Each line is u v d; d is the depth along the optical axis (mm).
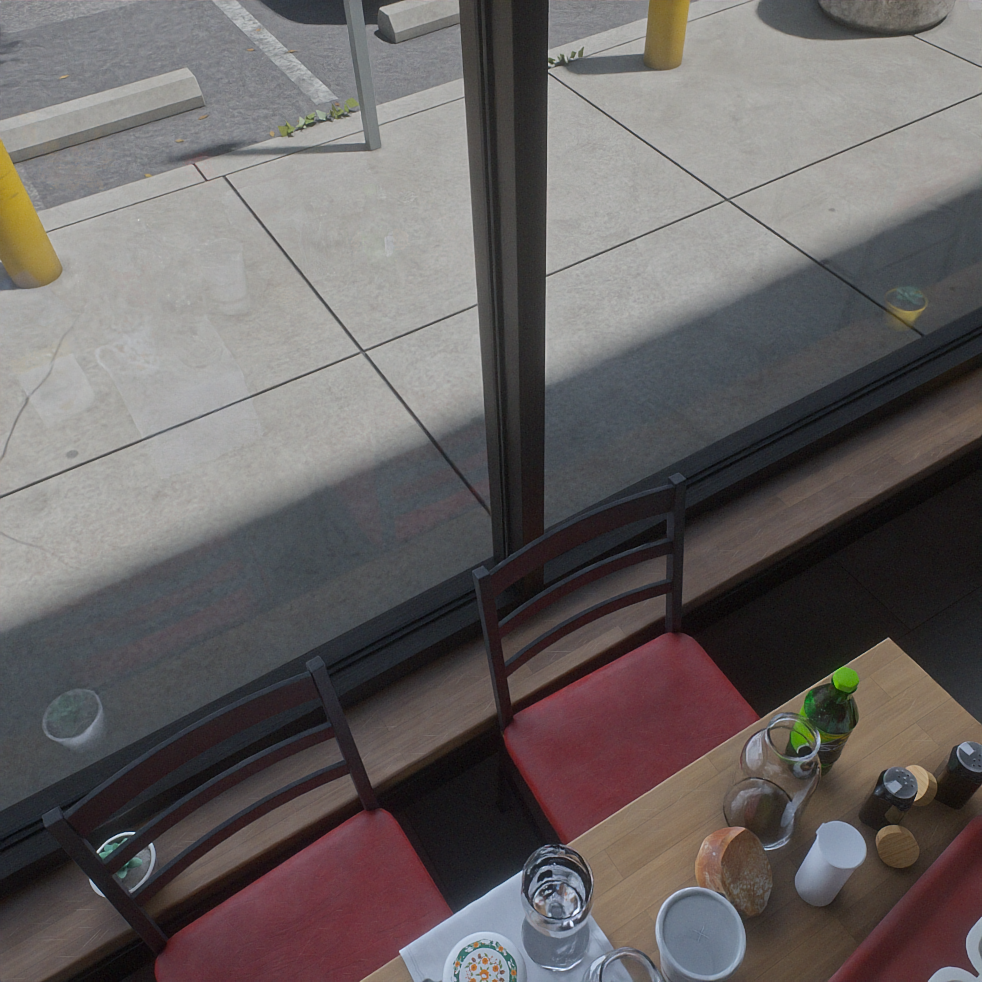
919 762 1258
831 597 2311
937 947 1110
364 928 1405
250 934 1408
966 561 2369
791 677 2173
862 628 2252
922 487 2418
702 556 1845
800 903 1147
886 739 1280
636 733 1591
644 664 1684
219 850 1502
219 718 1260
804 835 1200
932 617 2269
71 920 1442
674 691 1640
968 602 2291
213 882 1473
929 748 1270
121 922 1437
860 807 1221
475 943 1019
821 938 1121
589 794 1529
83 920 1441
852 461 1995
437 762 1957
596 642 1725
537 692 1669
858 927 1128
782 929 1129
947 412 2079
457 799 2008
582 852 1194
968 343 2162
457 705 1651
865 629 2250
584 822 1503
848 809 1220
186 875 1479
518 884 1168
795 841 1195
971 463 2497
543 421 1426
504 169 1109
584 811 1514
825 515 1903
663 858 1186
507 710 1605
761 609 2294
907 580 2337
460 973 1000
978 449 2478
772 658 2206
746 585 2223
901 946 1110
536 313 1261
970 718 1297
